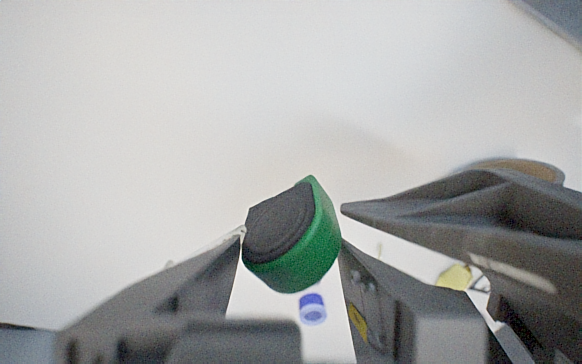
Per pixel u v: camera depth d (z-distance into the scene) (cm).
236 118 26.9
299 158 29.6
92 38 22.7
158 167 28.9
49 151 27.2
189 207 31.7
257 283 39.1
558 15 23.6
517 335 11.1
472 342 5.8
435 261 39.4
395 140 29.4
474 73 26.4
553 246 5.6
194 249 35.0
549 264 5.6
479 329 5.8
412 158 30.6
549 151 31.5
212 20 22.7
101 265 35.2
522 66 26.4
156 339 5.3
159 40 23.1
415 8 23.3
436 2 23.2
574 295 5.3
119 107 25.6
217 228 33.6
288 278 10.9
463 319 5.8
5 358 36.3
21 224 31.3
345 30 23.7
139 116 26.1
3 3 21.1
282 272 10.7
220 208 32.1
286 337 5.1
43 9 21.5
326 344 48.3
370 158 30.2
